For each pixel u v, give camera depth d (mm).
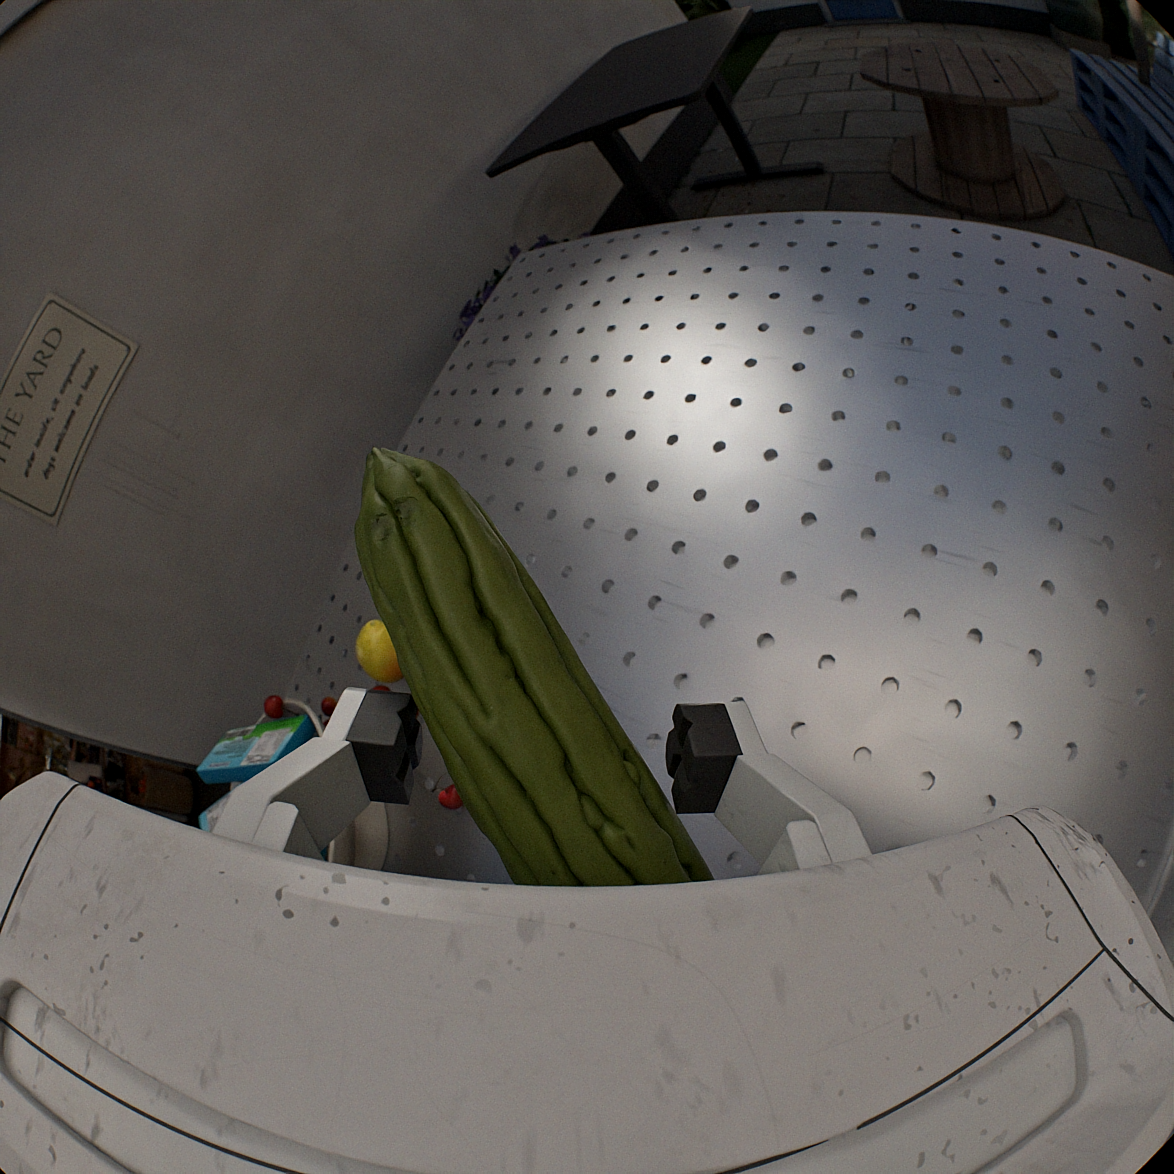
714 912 51
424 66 1035
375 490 101
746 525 397
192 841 51
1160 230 531
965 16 1161
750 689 353
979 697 255
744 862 308
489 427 637
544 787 85
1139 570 194
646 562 439
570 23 1291
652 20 1569
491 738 86
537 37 1238
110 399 836
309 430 1305
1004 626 257
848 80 1752
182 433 1023
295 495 1330
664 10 1585
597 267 647
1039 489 260
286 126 861
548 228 1686
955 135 965
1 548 672
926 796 255
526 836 84
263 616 1340
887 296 378
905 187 1327
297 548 1377
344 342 1296
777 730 331
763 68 2301
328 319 1232
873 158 1470
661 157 1989
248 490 1215
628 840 86
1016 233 297
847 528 348
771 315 450
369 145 1073
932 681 279
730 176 1873
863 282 398
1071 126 773
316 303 1187
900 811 262
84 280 656
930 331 344
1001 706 244
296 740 438
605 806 86
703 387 468
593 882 82
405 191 1233
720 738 91
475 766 87
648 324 545
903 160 1327
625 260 618
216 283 948
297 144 917
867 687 305
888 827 263
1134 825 148
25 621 757
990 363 303
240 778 419
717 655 376
